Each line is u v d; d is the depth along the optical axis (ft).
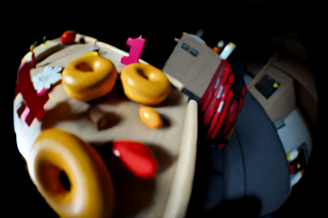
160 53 6.576
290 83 0.687
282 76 0.959
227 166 1.536
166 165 0.335
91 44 0.637
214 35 3.724
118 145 0.246
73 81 0.221
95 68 0.355
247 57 3.509
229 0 1.369
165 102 0.594
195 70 2.602
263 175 0.657
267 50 1.655
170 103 0.612
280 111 1.211
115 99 0.420
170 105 0.598
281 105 1.119
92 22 2.038
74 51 0.455
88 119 0.289
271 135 0.941
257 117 1.473
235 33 3.699
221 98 1.368
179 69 2.722
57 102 0.223
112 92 0.436
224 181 1.324
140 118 0.427
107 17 3.042
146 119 0.375
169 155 0.372
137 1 2.378
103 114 0.289
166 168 0.326
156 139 0.396
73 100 0.285
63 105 0.241
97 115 0.273
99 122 0.276
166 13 4.800
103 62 0.357
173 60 2.582
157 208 0.194
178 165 0.345
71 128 0.224
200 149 1.568
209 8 3.352
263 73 1.740
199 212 0.691
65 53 0.381
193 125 0.487
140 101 0.436
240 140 1.655
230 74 1.354
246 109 1.911
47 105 0.175
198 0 2.930
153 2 2.748
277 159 0.568
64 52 0.379
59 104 0.227
